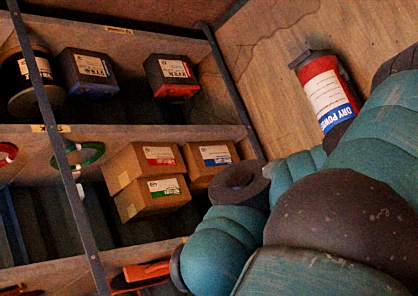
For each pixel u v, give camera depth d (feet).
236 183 0.403
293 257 0.248
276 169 0.399
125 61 7.733
